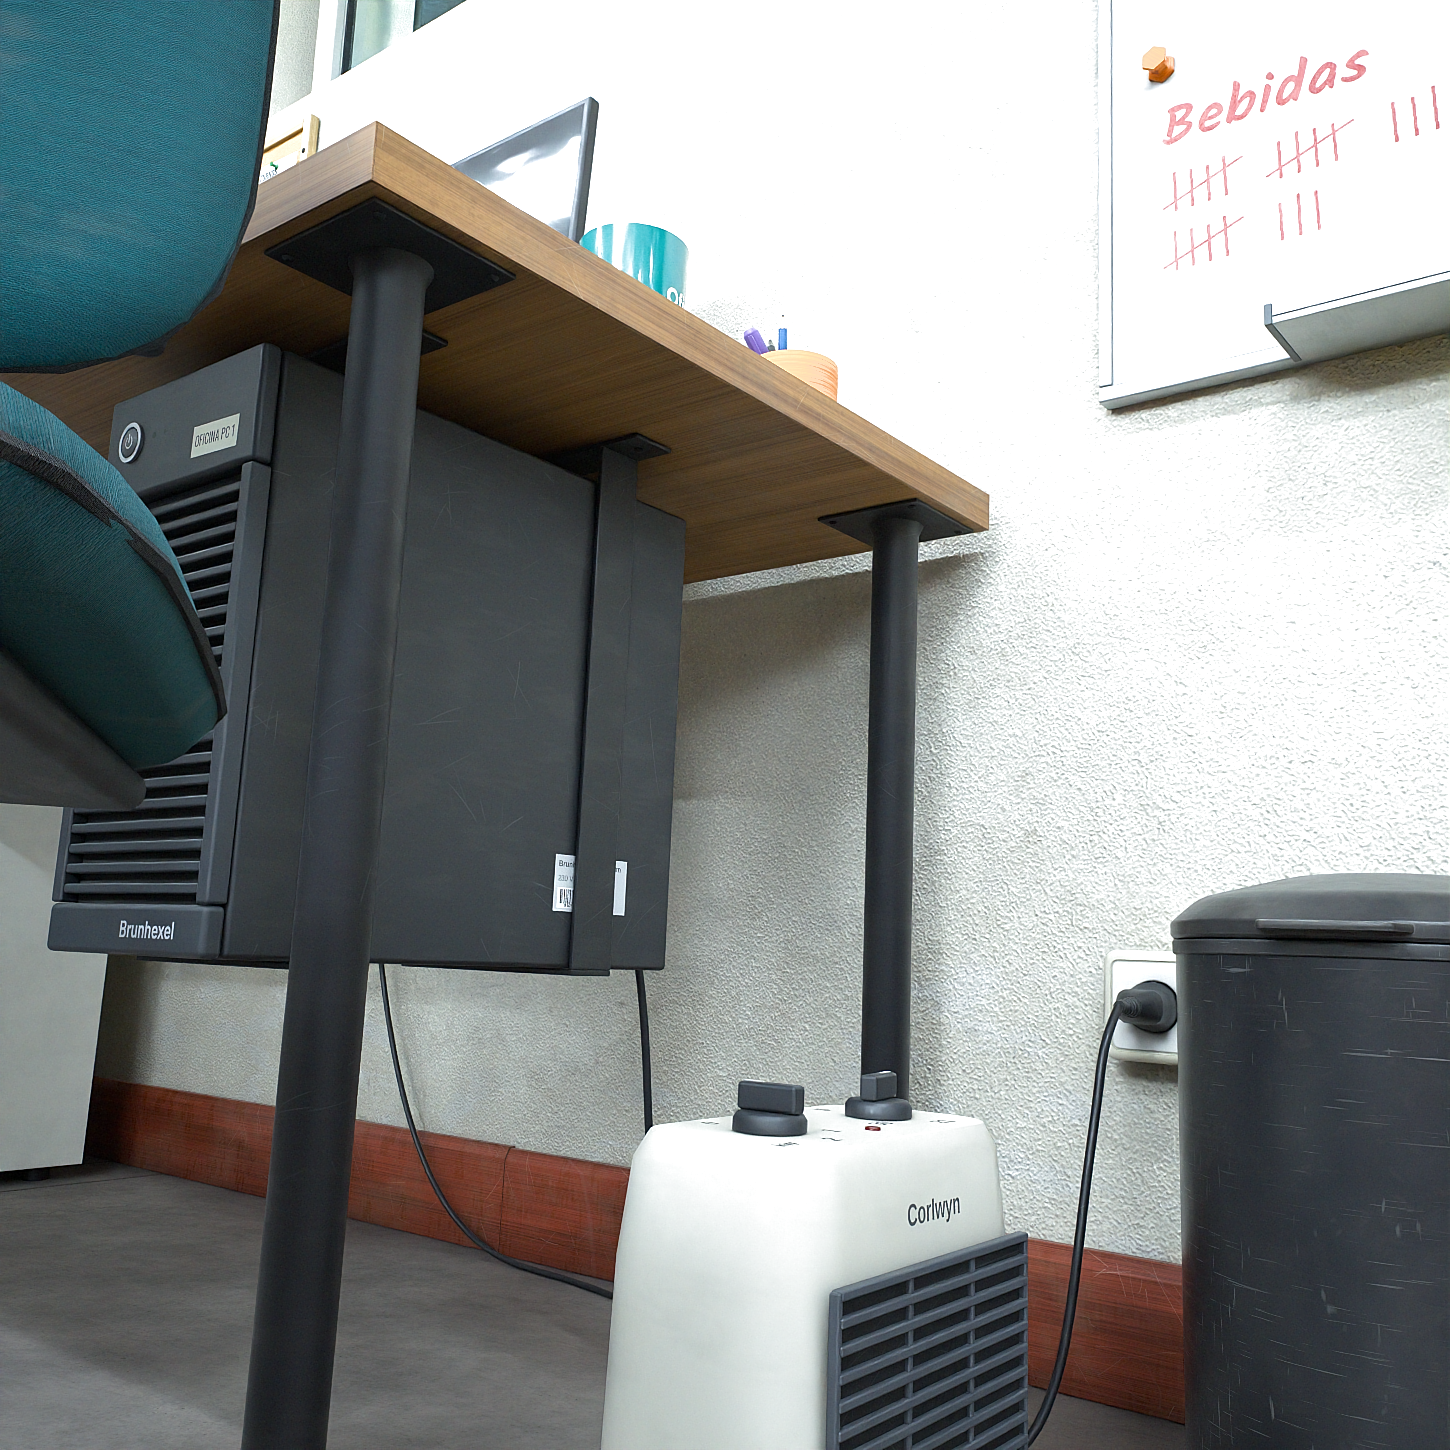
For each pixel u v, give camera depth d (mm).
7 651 298
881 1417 569
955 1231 651
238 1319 1181
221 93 629
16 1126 1757
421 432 903
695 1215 579
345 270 784
